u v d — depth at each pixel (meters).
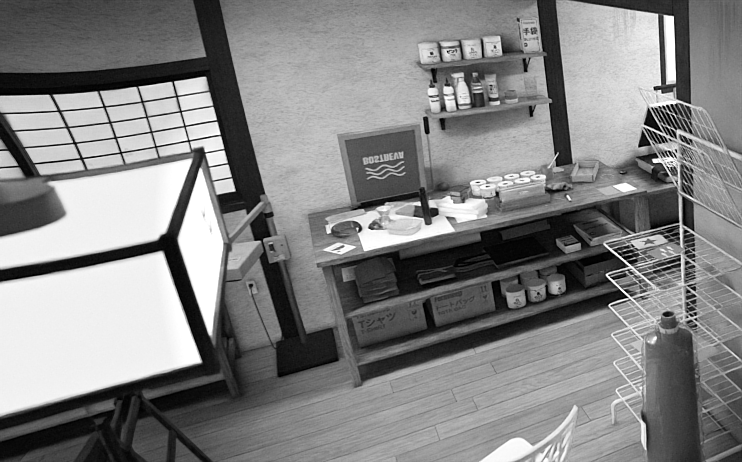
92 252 0.735
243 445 3.327
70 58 3.252
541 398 3.633
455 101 4.175
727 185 2.736
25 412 0.750
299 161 3.961
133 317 0.774
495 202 4.073
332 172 4.074
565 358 3.972
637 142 4.823
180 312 0.800
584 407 3.549
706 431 3.346
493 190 4.184
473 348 4.113
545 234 4.573
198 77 3.601
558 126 4.691
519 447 2.617
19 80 3.203
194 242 0.929
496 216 3.935
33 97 3.304
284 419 3.524
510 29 4.323
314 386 3.796
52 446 3.358
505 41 4.331
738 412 3.199
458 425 3.455
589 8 4.535
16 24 3.149
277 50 3.714
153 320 0.787
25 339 0.732
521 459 2.038
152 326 0.788
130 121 3.515
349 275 4.095
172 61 3.462
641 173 4.899
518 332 4.257
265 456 3.254
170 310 0.794
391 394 3.712
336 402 3.657
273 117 3.814
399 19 3.983
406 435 3.395
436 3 4.056
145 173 1.053
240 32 3.588
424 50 3.971
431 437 3.377
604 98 4.801
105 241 0.793
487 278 3.996
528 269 4.088
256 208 3.680
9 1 3.122
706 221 3.051
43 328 0.735
